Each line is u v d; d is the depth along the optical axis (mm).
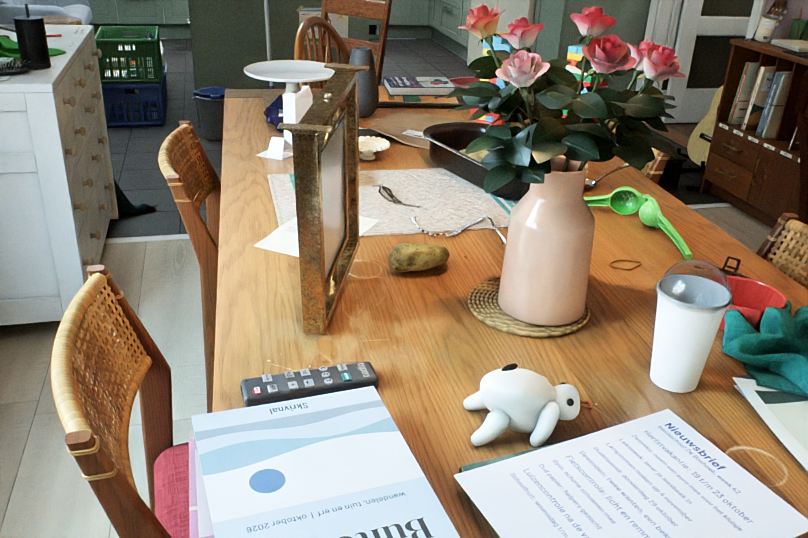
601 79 905
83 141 2725
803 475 860
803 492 835
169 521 1167
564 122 980
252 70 2211
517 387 860
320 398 881
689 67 5094
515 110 1007
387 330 1110
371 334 1098
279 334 1087
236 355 1034
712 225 1533
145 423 1292
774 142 3516
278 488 745
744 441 911
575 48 1797
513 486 799
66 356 952
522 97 1066
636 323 1159
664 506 782
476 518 780
